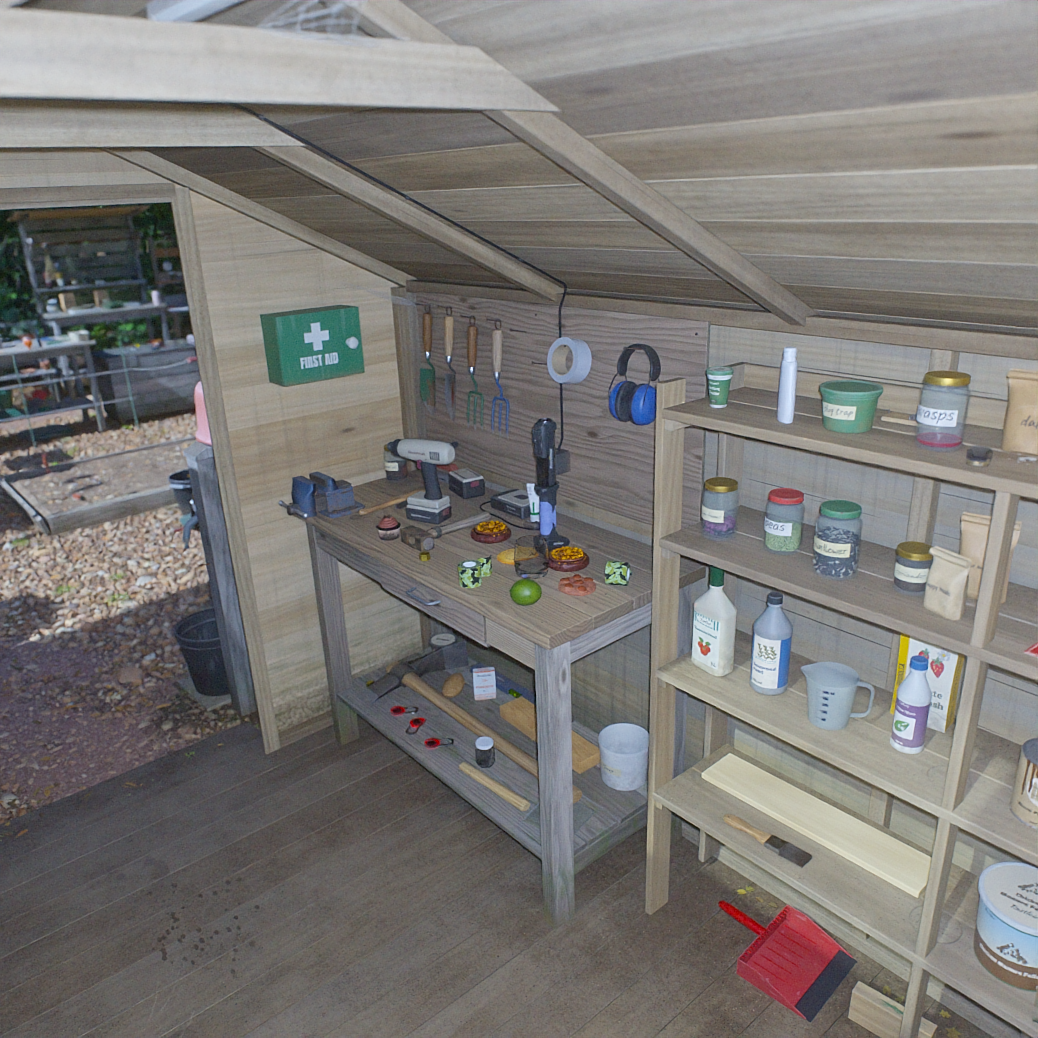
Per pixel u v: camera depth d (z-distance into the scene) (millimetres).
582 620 1881
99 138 1489
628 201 1351
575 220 1676
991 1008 1509
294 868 2417
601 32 957
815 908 2166
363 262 2689
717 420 1632
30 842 2550
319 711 3065
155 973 2099
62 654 3657
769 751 2190
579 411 2321
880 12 773
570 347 2202
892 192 1124
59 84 804
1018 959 1505
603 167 1296
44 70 794
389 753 2901
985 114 879
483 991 2021
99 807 2690
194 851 2493
